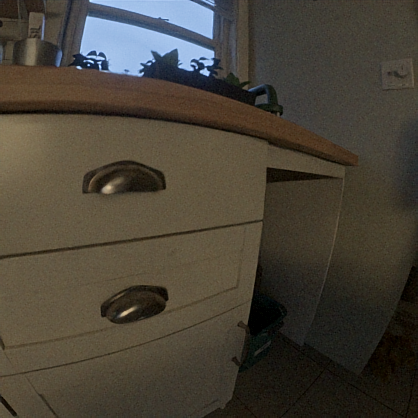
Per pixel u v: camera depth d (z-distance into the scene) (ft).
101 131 0.632
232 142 0.977
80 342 0.713
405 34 1.198
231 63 3.222
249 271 1.266
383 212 1.850
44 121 0.510
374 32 1.464
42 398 0.614
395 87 1.476
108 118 0.635
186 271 1.008
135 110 0.627
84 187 0.636
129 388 0.938
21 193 0.512
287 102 2.771
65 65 1.907
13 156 0.473
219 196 0.999
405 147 1.548
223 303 1.191
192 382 1.256
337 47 1.911
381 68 1.541
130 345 0.867
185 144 0.836
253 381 2.167
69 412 0.720
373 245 1.968
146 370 0.986
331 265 2.461
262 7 2.701
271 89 1.177
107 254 0.736
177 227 0.898
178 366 1.129
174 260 0.924
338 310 2.353
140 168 0.695
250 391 2.015
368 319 1.976
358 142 2.006
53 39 1.525
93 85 0.503
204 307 1.103
